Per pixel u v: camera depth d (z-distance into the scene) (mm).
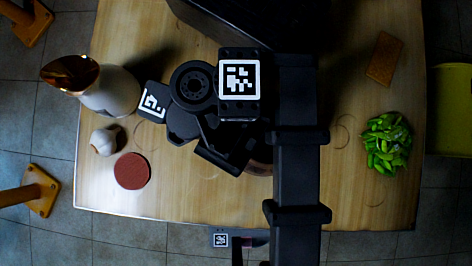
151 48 591
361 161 592
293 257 214
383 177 591
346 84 599
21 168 1295
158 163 580
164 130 583
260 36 435
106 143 528
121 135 580
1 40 1325
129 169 571
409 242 1334
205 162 583
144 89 373
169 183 578
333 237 1325
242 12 429
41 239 1279
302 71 225
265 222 580
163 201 576
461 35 1404
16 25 1299
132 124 582
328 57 601
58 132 1312
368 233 1331
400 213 588
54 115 1315
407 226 587
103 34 590
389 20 611
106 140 527
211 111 260
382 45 602
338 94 597
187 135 277
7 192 1018
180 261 1299
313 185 219
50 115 1315
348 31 606
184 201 577
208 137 266
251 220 579
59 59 385
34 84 1320
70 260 1279
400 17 612
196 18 493
